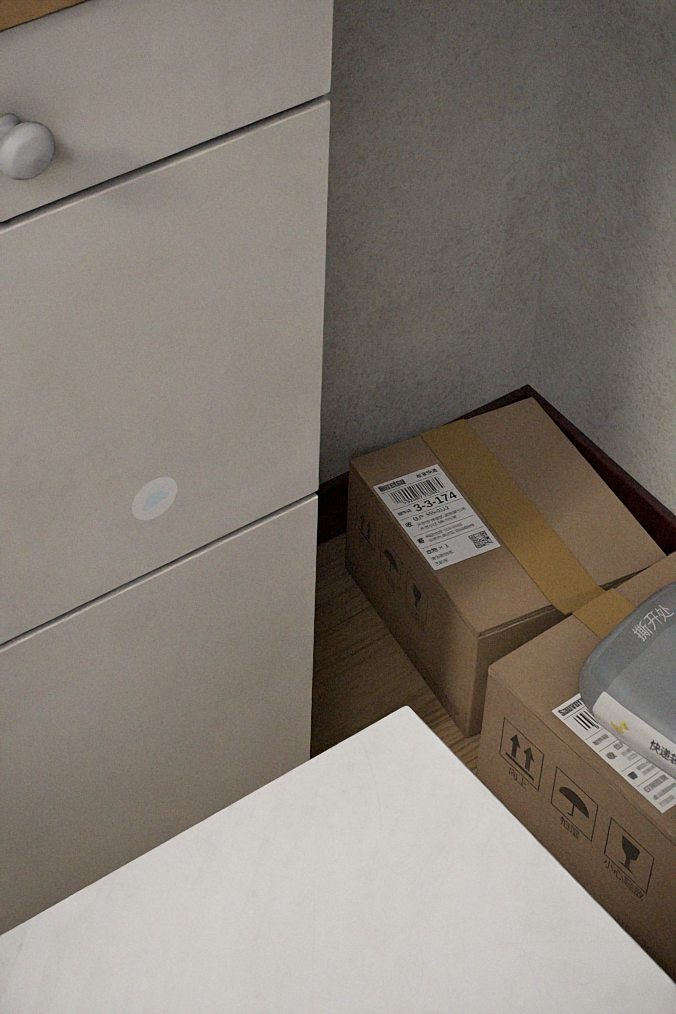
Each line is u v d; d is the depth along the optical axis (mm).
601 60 1944
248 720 1737
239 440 1515
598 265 2075
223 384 1468
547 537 2009
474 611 1945
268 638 1684
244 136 1337
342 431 2123
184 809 1761
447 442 2091
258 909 1027
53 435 1398
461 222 2036
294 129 1359
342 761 1089
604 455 2191
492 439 2097
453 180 1992
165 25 1245
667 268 1988
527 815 1924
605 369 2136
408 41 1845
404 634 2087
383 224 1971
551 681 1852
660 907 1810
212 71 1288
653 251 1995
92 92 1243
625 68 1920
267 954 1011
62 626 1523
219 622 1632
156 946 1012
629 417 2135
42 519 1441
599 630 1892
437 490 2047
